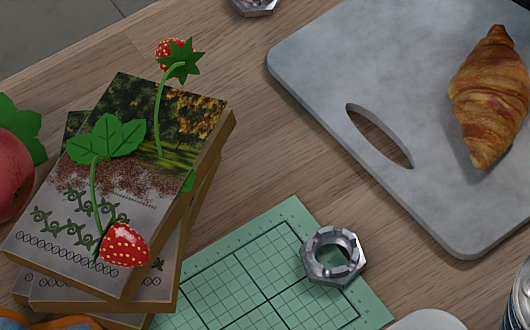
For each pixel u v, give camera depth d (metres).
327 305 0.866
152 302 0.824
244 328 0.858
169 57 0.873
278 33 1.014
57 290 0.838
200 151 0.847
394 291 0.873
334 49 0.988
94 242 0.829
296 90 0.966
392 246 0.894
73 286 0.835
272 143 0.951
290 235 0.900
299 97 0.964
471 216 0.894
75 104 0.981
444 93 0.958
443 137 0.934
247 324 0.860
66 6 2.246
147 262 0.825
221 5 1.034
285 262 0.887
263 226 0.905
